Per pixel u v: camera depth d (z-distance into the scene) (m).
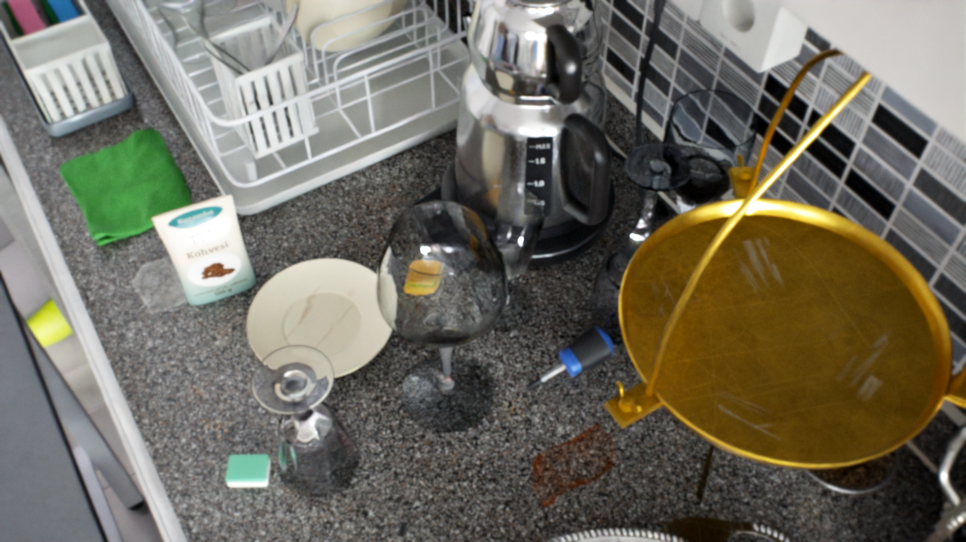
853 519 0.839
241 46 1.031
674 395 0.674
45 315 1.990
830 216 0.759
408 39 1.247
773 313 0.716
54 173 1.109
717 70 0.930
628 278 0.724
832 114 0.508
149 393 0.925
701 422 0.660
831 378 0.681
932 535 0.752
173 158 1.118
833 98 0.809
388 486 0.863
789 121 0.870
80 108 1.141
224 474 0.872
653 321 0.713
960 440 0.716
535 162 0.912
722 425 0.659
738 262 0.747
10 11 1.171
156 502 0.855
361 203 1.075
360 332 0.960
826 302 0.722
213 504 0.854
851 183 0.834
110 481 1.701
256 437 0.895
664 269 0.743
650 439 0.889
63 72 1.096
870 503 0.848
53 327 1.992
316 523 0.842
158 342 0.962
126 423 0.905
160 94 1.192
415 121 1.151
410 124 1.148
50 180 1.102
